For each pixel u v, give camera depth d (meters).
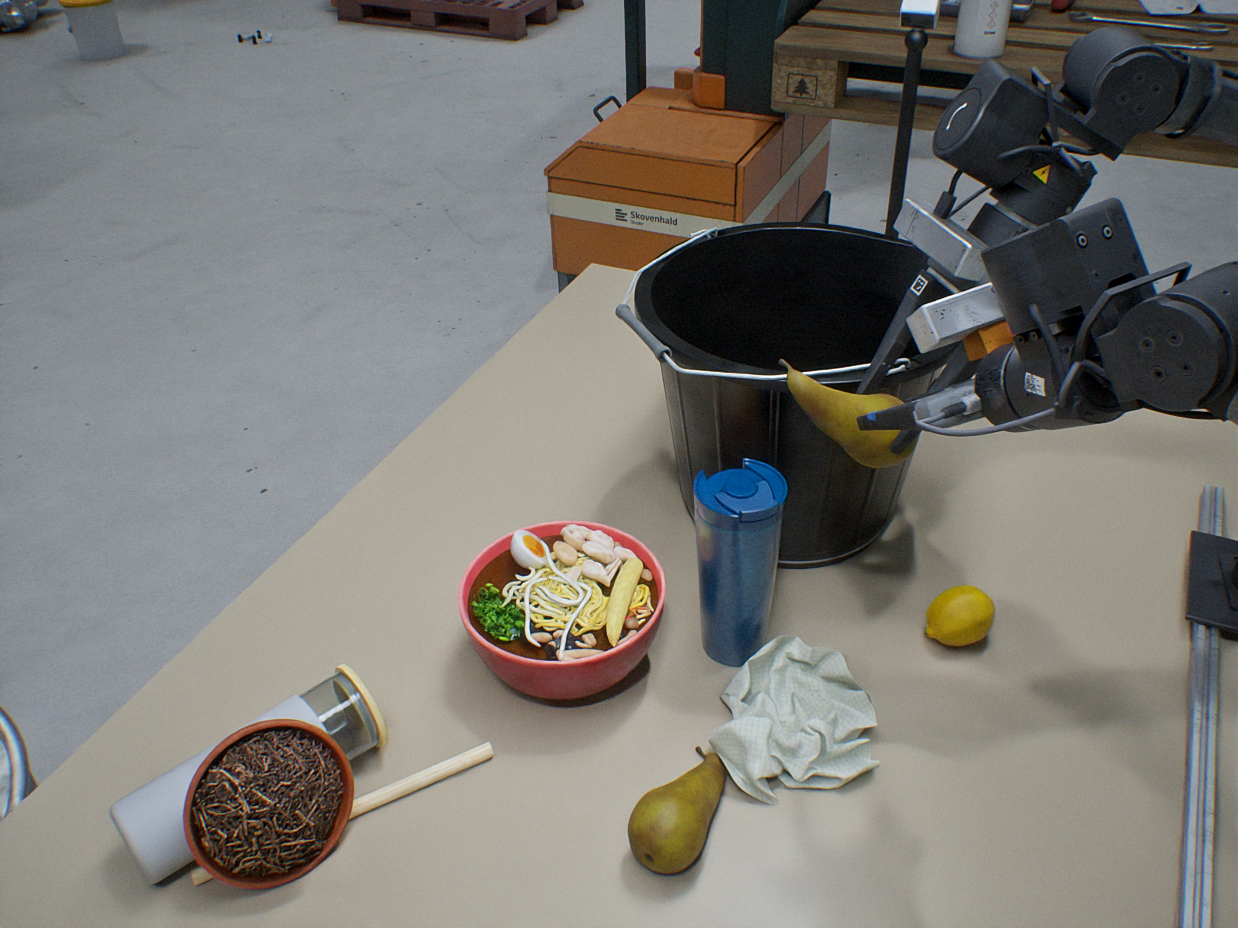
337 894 0.854
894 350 0.910
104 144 4.735
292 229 3.973
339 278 3.645
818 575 1.139
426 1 6.007
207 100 5.192
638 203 2.685
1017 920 0.826
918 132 4.645
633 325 1.036
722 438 1.049
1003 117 0.772
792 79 2.341
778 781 0.932
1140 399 0.564
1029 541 1.176
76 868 0.878
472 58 5.656
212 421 2.965
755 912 0.835
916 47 1.311
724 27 2.673
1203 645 1.021
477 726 0.987
